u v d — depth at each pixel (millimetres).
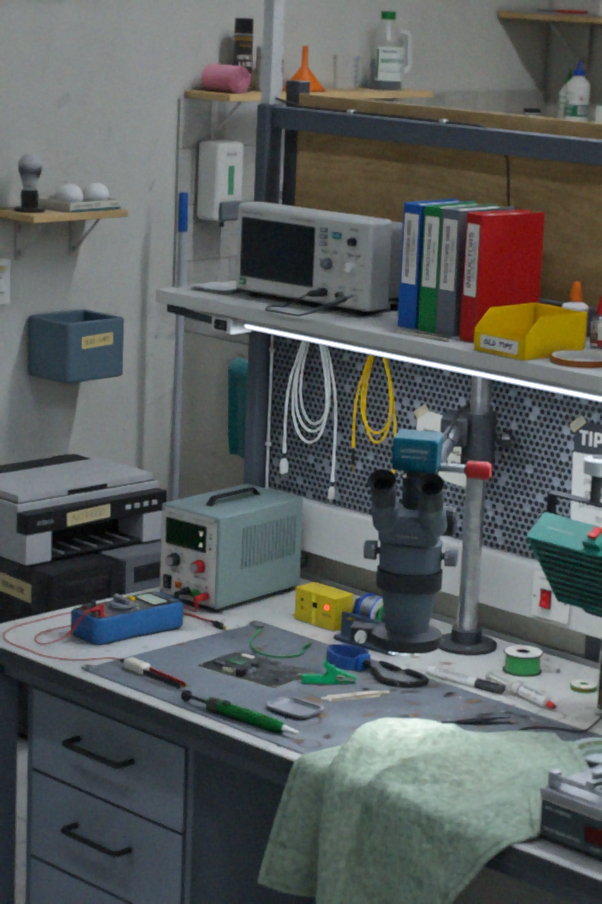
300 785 2932
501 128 3418
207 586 3586
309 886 2971
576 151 3253
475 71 6497
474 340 3145
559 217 3362
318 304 3506
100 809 3388
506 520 3464
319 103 3682
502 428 3446
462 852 2739
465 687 3276
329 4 5994
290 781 2944
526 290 3248
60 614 3545
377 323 3345
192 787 3235
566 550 3015
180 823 3259
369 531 3652
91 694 3236
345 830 2853
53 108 5357
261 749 2992
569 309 3171
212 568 3573
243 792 3318
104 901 3411
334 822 2868
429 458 2912
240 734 3036
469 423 3375
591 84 6634
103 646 3396
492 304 3212
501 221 3189
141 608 3449
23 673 3411
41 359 5398
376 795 2843
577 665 3403
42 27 5287
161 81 5598
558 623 3395
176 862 3277
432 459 2911
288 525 3689
